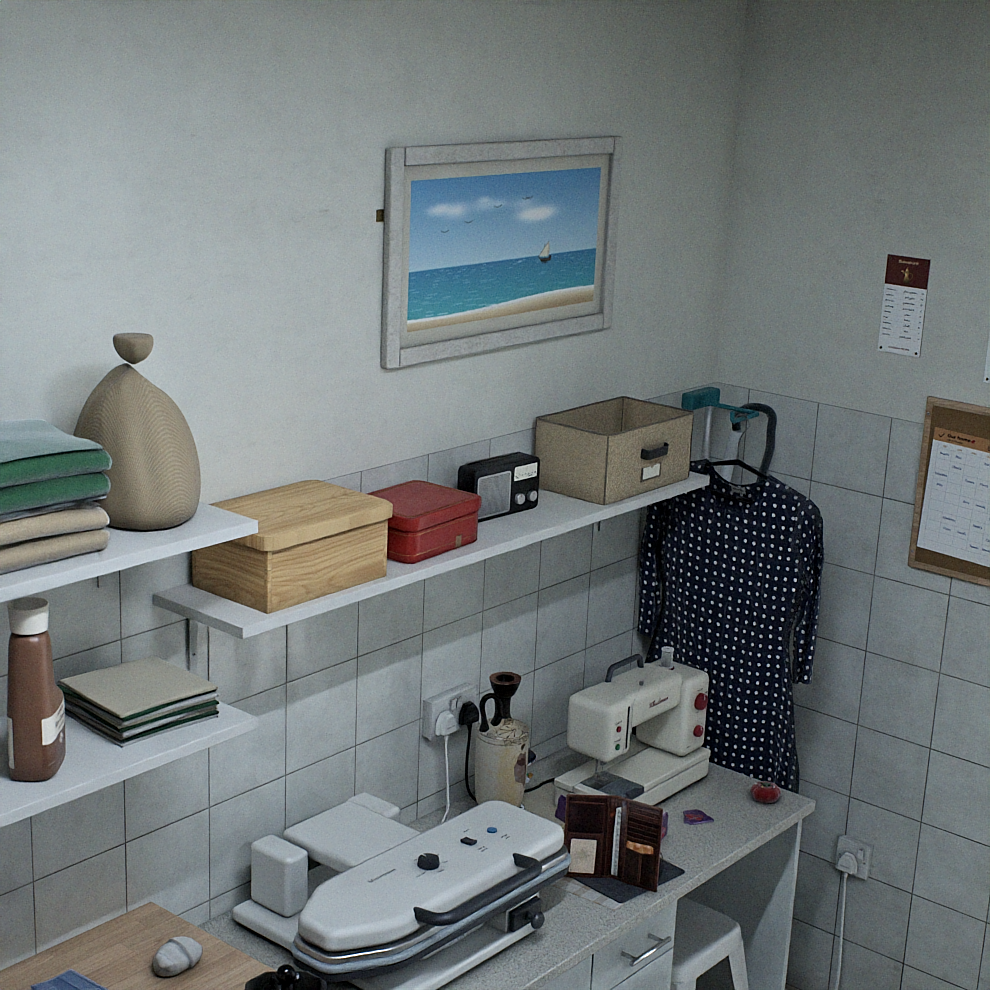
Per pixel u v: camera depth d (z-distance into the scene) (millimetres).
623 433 3691
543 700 4072
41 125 2655
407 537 3239
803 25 4018
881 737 4256
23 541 2494
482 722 3635
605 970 3434
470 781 3912
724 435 4383
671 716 3957
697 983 4274
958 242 3874
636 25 3783
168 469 2671
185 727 2829
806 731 4397
